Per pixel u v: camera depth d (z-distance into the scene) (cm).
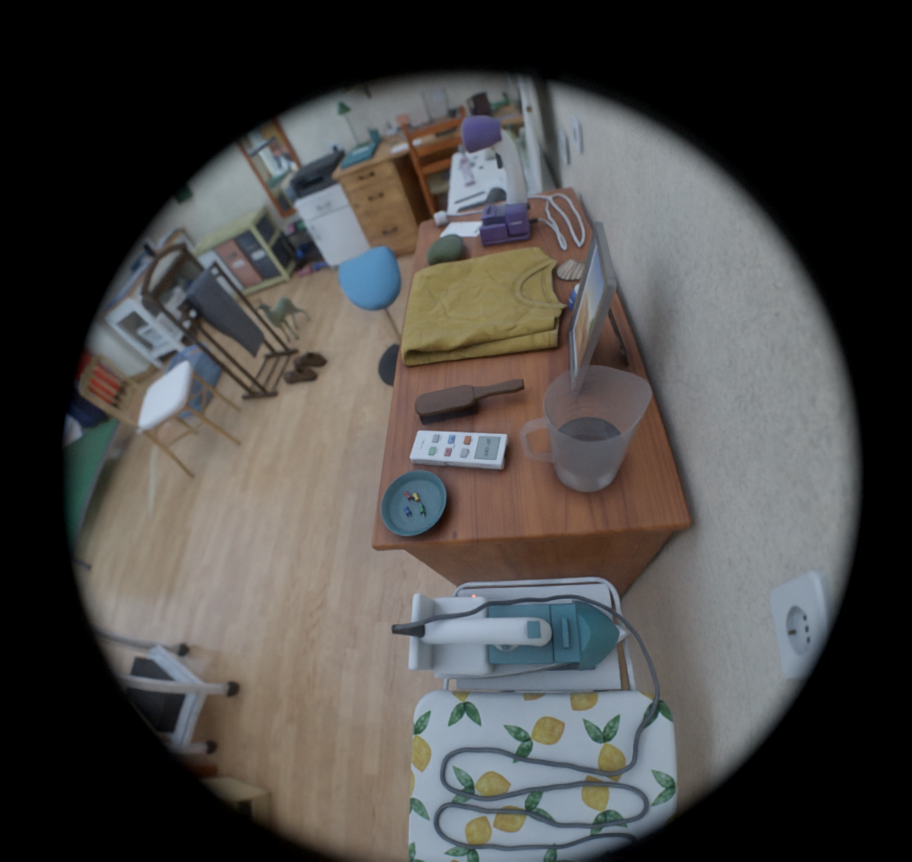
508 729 44.3
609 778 38.6
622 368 58.9
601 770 39.3
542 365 63.8
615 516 47.9
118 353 286.0
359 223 250.6
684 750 53.3
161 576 187.8
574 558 66.3
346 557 161.4
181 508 209.3
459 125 185.4
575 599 51.4
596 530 47.8
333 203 247.0
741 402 32.7
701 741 45.9
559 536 49.2
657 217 44.8
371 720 125.8
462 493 55.9
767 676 29.5
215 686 132.6
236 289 202.3
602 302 42.5
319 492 183.6
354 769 118.6
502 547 60.4
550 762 40.8
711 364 38.0
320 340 250.0
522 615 44.8
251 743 131.3
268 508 188.2
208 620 165.2
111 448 277.4
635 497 48.4
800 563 25.1
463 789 42.1
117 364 298.6
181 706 123.0
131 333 290.3
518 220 80.0
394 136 229.6
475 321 70.5
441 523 54.4
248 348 213.2
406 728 121.7
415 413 66.5
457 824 40.0
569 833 36.4
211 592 172.7
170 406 177.9
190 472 217.6
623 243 63.3
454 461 56.8
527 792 39.7
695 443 45.5
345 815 111.0
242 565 175.2
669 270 44.9
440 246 84.3
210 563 181.8
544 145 144.8
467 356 68.9
